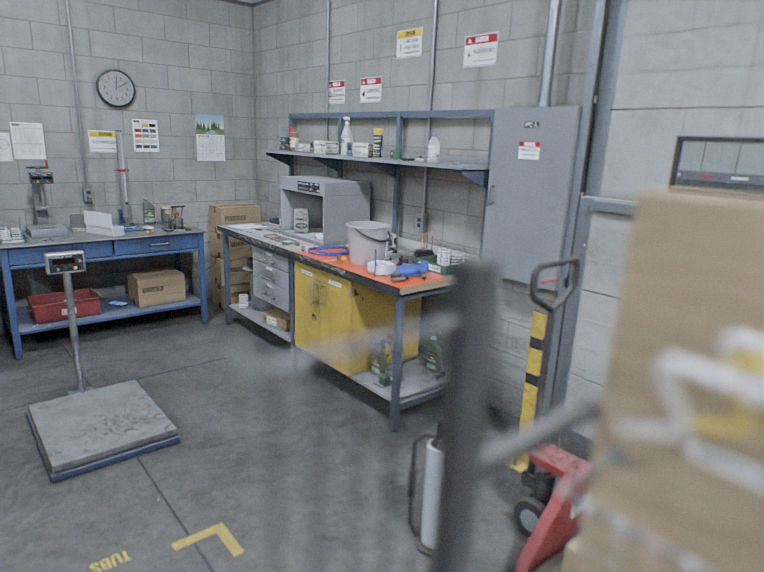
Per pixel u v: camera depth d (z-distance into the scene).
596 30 2.504
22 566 2.095
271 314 4.292
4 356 3.989
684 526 0.664
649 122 2.437
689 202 0.607
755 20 2.081
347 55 4.138
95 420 2.989
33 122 4.231
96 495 2.517
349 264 3.360
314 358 0.411
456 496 0.559
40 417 2.998
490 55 3.130
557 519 2.101
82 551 2.181
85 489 2.556
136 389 3.365
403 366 3.623
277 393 0.387
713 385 0.615
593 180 2.680
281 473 2.735
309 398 3.531
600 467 0.684
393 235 3.775
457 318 0.513
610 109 2.561
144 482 2.623
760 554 0.602
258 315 4.532
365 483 2.682
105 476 2.657
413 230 3.849
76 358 3.328
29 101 4.184
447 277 3.140
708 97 2.243
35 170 4.077
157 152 4.876
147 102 4.727
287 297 3.912
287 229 4.333
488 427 3.257
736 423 0.458
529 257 2.936
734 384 0.403
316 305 3.616
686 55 2.284
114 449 2.747
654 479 0.685
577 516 2.220
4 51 4.017
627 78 2.484
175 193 5.063
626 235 2.546
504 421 3.335
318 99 4.516
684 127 2.329
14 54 4.059
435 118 3.532
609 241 2.614
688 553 0.665
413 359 3.503
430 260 3.444
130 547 2.212
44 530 2.286
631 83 2.474
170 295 4.717
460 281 0.511
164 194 5.000
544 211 2.824
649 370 0.669
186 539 2.266
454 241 3.559
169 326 4.735
